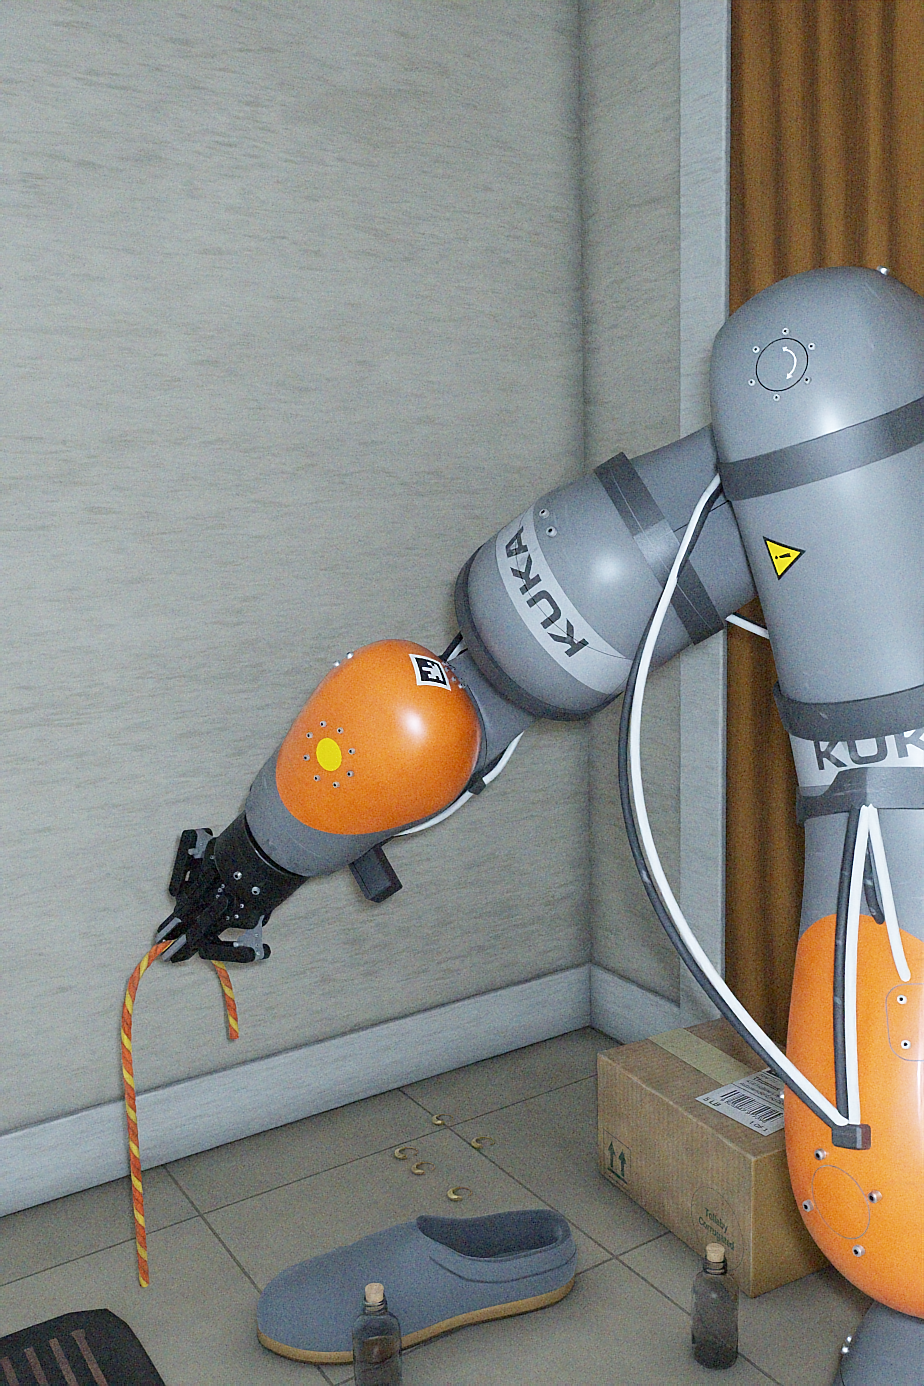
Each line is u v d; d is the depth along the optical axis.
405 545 1.447
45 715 1.243
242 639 1.349
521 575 0.755
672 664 1.479
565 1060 1.589
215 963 1.075
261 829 0.908
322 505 1.381
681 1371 1.019
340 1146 1.393
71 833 1.272
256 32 1.272
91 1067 1.317
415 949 1.528
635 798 0.702
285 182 1.309
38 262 1.184
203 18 1.240
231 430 1.312
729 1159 1.113
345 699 0.836
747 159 1.272
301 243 1.328
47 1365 1.044
